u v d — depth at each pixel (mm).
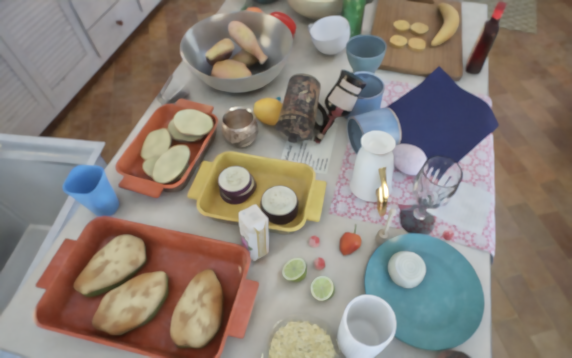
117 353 589
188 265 664
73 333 554
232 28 899
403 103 898
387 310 514
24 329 611
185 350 584
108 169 797
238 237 702
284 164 751
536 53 2238
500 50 2258
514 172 1738
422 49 982
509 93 2043
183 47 886
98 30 2027
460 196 745
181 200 750
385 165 671
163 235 661
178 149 755
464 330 585
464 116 870
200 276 617
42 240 1527
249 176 729
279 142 834
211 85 864
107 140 1877
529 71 2145
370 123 742
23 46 1639
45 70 1772
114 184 774
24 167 1187
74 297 633
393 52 985
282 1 1164
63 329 560
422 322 605
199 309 580
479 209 723
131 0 2223
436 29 1042
